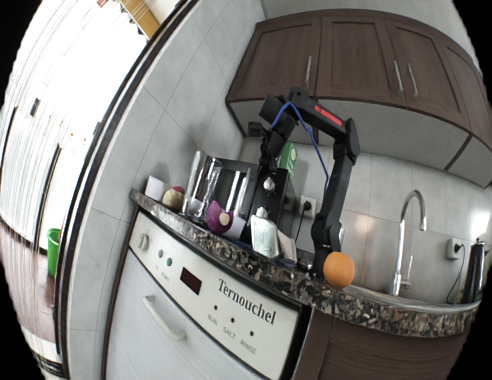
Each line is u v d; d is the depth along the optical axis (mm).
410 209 586
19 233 478
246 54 998
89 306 377
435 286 407
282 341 226
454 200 444
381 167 716
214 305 296
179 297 335
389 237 605
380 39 587
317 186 847
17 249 383
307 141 933
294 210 798
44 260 698
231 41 886
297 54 800
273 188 559
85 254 379
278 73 808
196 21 639
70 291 336
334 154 525
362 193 728
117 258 488
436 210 504
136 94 504
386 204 655
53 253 701
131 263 459
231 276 304
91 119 1057
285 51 851
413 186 604
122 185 490
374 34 621
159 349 314
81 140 1010
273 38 952
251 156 1110
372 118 591
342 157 479
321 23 807
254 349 238
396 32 552
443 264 410
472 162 308
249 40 1055
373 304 160
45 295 484
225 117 956
